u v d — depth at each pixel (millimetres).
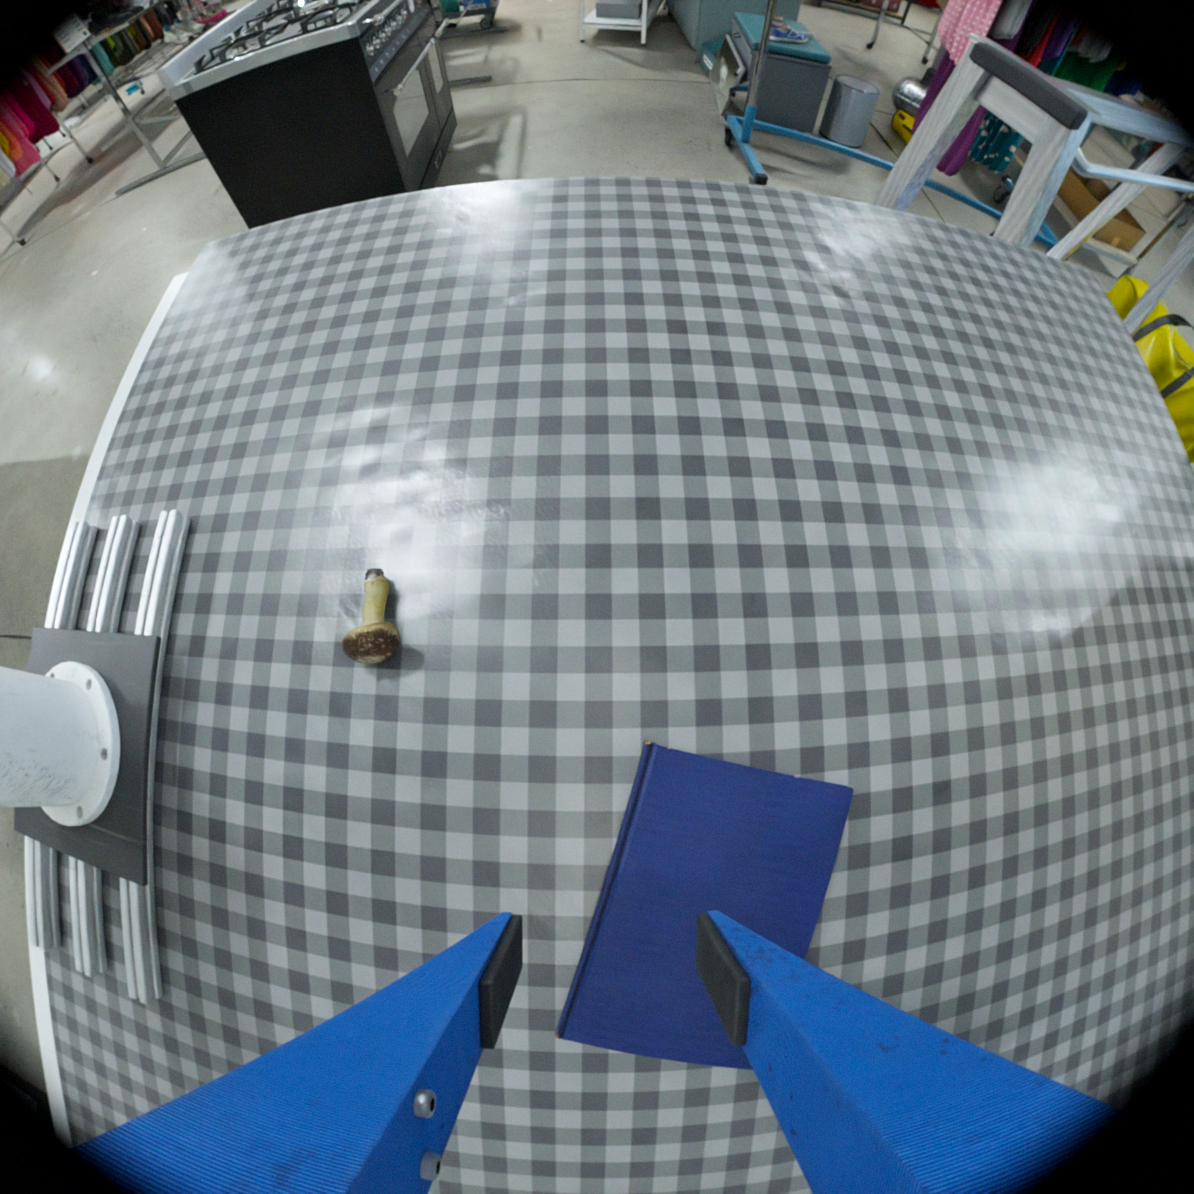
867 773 281
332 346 392
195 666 315
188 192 1973
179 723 303
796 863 258
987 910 245
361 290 412
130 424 388
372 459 356
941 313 389
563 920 264
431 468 351
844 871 264
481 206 443
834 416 354
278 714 304
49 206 2372
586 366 372
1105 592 304
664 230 420
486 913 267
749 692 300
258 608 326
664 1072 230
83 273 1857
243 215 1265
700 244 413
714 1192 195
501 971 65
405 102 1165
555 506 339
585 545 330
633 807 274
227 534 344
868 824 271
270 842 279
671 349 374
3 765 183
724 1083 225
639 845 267
